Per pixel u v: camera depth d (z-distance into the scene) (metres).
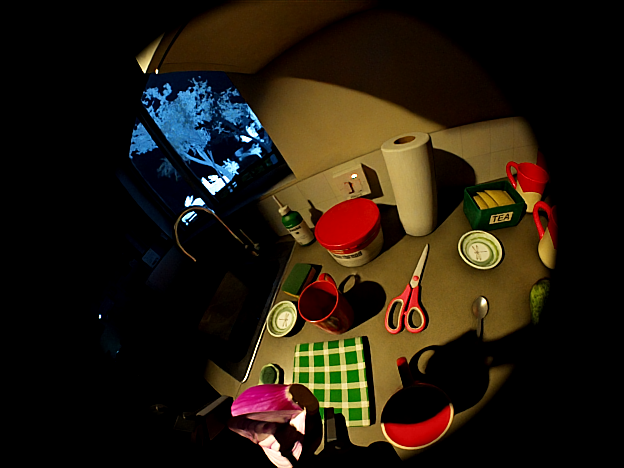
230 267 0.750
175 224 0.414
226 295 0.702
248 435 0.057
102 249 1.799
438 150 0.309
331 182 0.464
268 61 0.245
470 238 0.243
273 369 0.269
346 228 0.356
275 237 0.720
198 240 0.963
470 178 0.320
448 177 0.346
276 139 0.406
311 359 0.260
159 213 1.058
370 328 0.261
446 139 0.282
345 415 0.155
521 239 0.164
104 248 1.849
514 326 0.103
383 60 0.210
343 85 0.274
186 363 1.490
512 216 0.179
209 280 0.797
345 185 0.418
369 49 0.199
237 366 0.318
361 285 0.340
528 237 0.151
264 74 0.279
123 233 2.050
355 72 0.246
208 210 0.530
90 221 1.156
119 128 0.480
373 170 0.404
